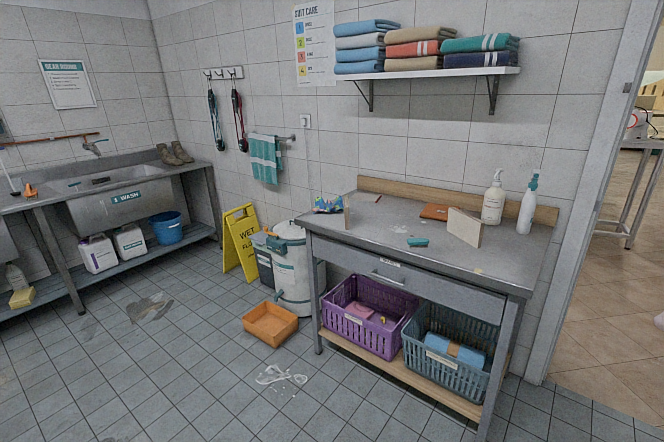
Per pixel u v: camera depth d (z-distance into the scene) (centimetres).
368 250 136.7
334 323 175.3
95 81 248.2
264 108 220.1
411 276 126.2
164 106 292.0
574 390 160.7
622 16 103.5
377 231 135.7
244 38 209.6
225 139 260.3
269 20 192.0
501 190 132.1
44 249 239.6
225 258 263.4
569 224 130.8
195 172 308.7
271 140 210.5
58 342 203.9
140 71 270.8
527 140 131.2
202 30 232.6
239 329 209.1
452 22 133.5
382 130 170.3
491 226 136.4
